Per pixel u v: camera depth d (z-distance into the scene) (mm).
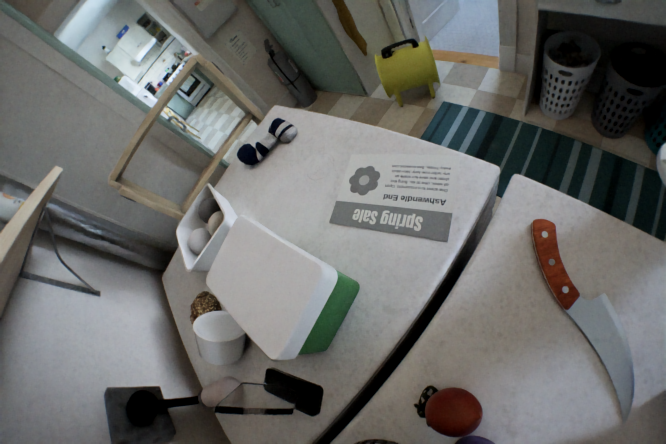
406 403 265
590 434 148
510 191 304
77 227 509
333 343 347
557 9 618
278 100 2383
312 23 1470
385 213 390
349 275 380
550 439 168
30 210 245
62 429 207
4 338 228
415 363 282
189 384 491
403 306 321
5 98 353
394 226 374
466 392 207
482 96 1457
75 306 412
